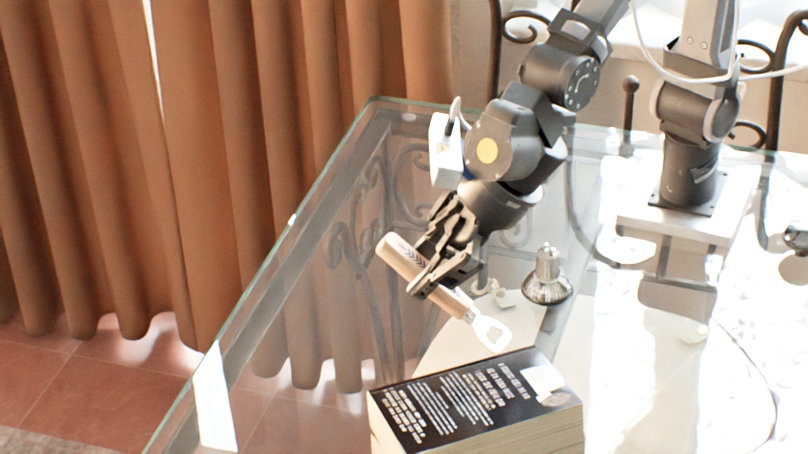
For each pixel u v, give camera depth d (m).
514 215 1.459
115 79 2.453
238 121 2.282
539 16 1.861
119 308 2.654
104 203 2.512
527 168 1.399
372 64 2.162
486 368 1.396
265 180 2.399
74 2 2.289
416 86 2.175
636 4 2.105
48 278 2.699
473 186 1.455
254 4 2.137
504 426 1.320
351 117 2.325
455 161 1.418
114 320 2.782
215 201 2.456
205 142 2.380
